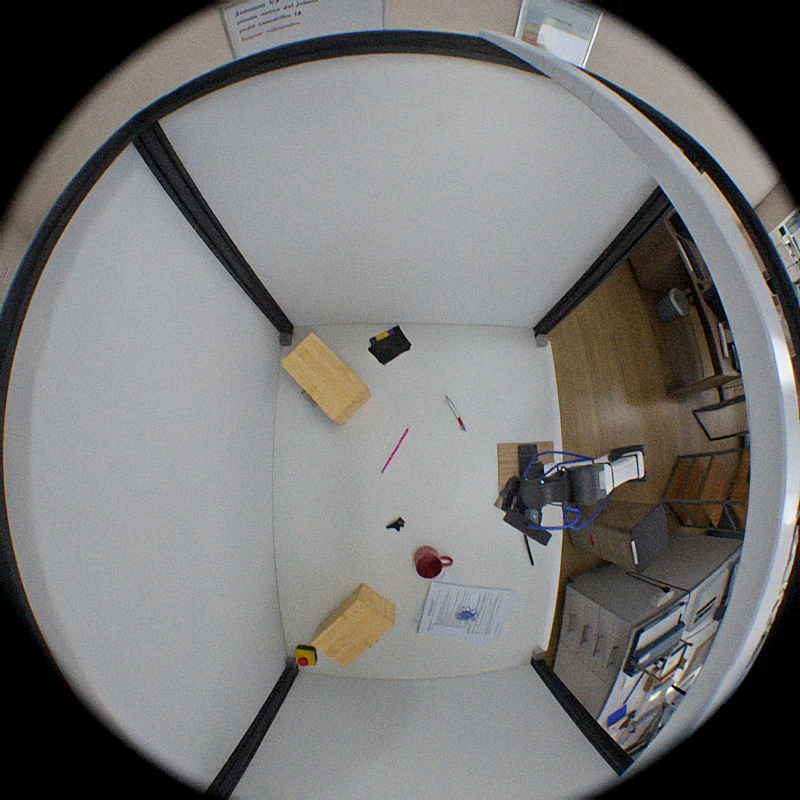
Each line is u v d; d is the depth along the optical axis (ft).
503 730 1.391
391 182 1.472
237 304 2.258
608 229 1.616
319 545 2.907
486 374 3.327
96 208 0.578
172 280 1.369
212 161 1.067
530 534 1.801
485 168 1.324
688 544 4.550
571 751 0.751
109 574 0.720
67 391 0.657
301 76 0.679
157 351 1.321
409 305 3.025
